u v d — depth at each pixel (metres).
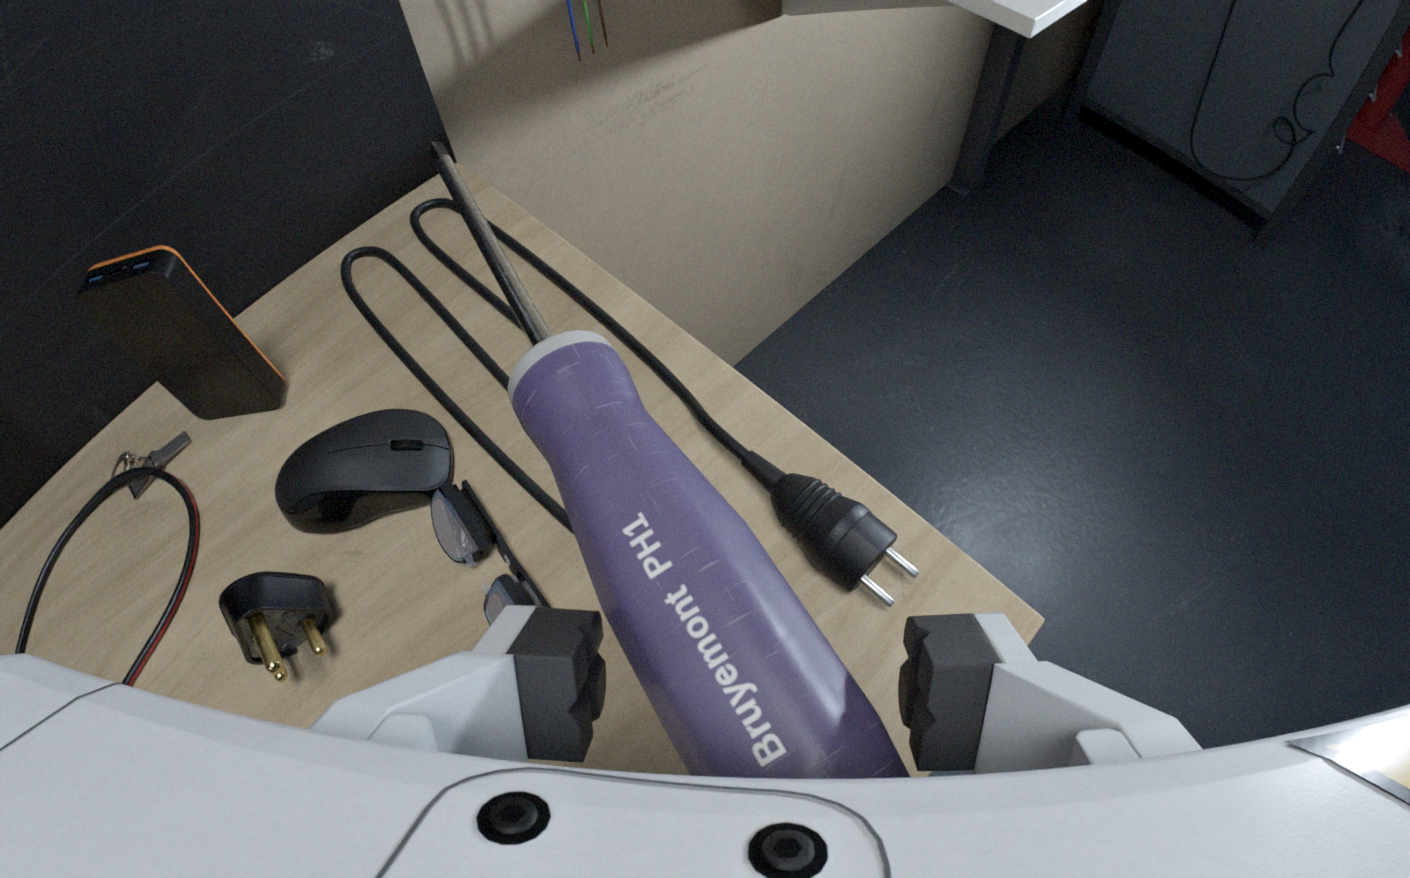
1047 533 1.156
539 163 0.681
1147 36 1.388
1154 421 1.257
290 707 0.308
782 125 0.954
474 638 0.325
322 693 0.312
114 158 0.314
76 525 0.362
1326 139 1.168
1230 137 1.383
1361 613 1.002
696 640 0.089
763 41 0.800
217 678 0.315
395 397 0.401
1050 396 1.300
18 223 0.285
